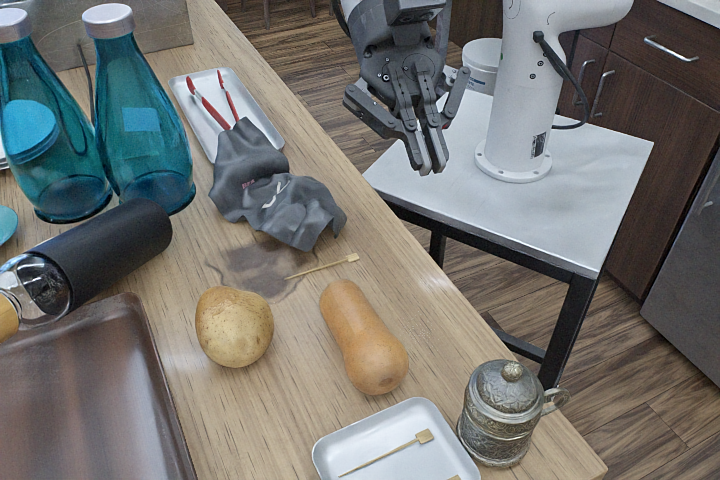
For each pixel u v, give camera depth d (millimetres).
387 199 915
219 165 743
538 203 888
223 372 577
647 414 1549
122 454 487
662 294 1640
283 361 587
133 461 483
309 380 570
